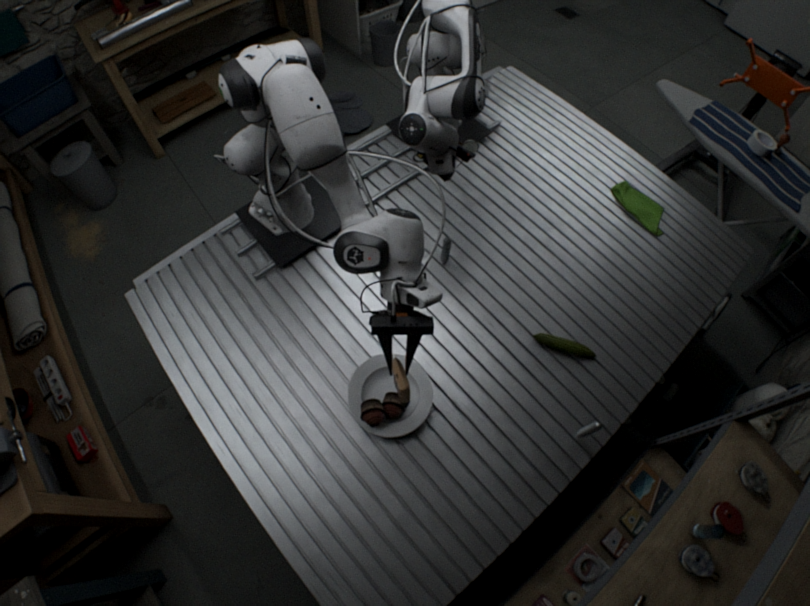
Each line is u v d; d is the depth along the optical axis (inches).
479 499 41.41
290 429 44.18
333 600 36.97
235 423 44.31
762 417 55.59
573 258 54.68
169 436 71.56
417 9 124.56
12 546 54.61
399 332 33.39
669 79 121.36
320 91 28.80
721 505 32.88
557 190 59.35
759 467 34.24
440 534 39.90
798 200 54.25
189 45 104.87
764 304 82.41
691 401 75.78
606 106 112.81
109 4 82.88
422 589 37.60
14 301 67.30
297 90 27.69
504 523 40.38
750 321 83.57
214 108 109.62
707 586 30.73
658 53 128.17
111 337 79.59
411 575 38.17
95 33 76.68
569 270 53.39
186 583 60.94
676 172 102.31
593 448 43.67
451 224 56.47
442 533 39.94
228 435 43.68
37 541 48.60
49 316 70.83
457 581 37.95
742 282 87.96
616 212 57.84
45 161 86.23
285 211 51.11
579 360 48.08
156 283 51.62
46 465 53.90
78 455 58.39
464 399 45.96
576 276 53.09
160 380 76.06
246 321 49.55
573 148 63.24
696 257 54.87
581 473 70.18
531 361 47.97
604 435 44.28
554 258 54.14
